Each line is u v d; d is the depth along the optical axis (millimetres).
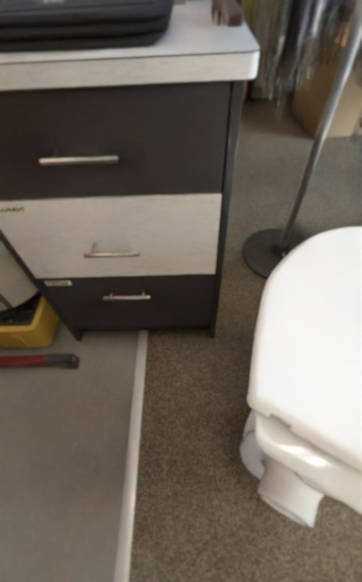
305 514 562
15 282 982
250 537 757
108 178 554
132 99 445
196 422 933
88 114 462
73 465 872
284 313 554
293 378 477
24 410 976
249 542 751
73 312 952
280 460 446
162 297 884
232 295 1237
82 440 913
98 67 387
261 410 458
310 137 2063
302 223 1503
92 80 399
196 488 826
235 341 1104
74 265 760
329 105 841
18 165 532
